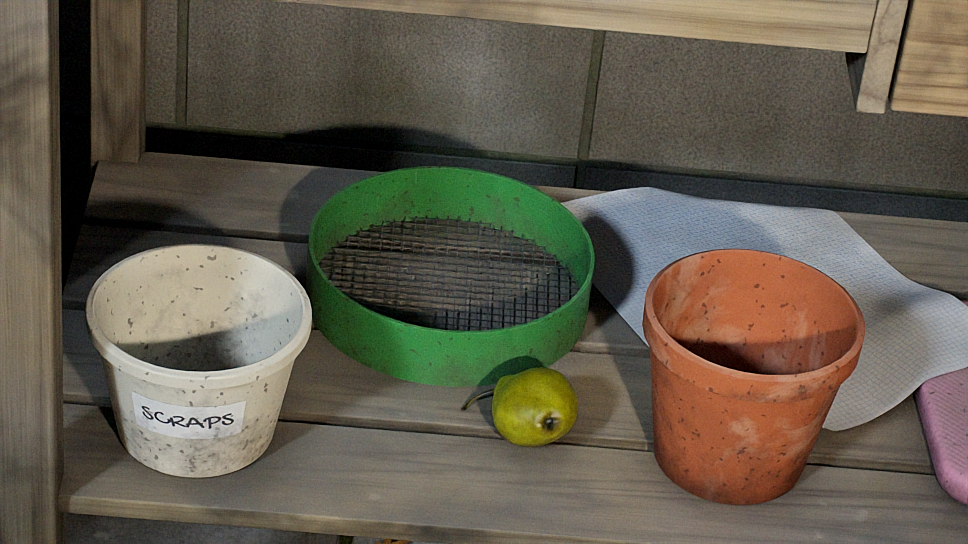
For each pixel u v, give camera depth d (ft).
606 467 6.472
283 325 6.383
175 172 7.383
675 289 6.428
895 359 6.857
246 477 6.314
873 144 8.154
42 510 6.161
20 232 5.672
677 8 5.335
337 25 7.933
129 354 6.429
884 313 7.046
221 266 6.443
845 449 6.620
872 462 6.602
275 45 7.980
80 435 6.387
